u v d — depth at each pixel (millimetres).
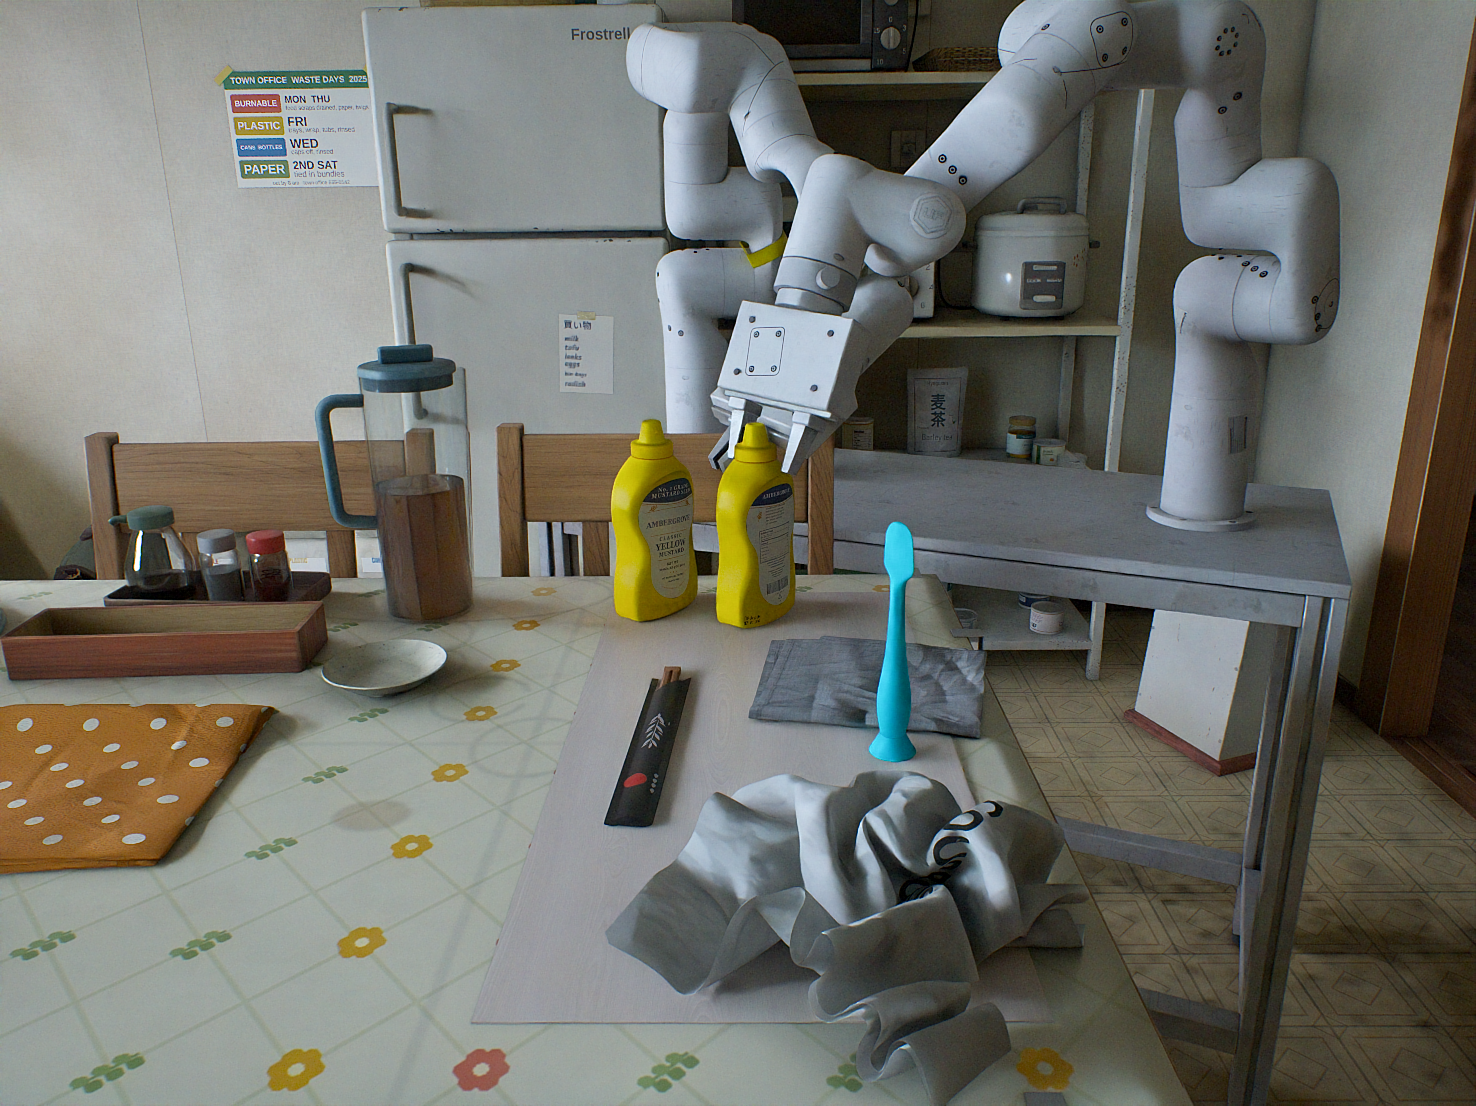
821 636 1034
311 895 667
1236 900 1685
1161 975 1621
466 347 2153
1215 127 1157
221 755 821
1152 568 1207
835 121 2636
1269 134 2635
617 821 734
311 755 833
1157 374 2811
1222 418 1283
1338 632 1149
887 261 1077
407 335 2102
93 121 2652
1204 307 1260
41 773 800
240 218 2717
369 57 1997
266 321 2792
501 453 1303
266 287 2767
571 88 2009
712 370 1547
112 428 2880
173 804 757
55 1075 532
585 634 1055
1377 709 2319
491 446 2212
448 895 665
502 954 612
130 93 2632
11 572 3004
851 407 1145
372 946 621
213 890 673
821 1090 518
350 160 2671
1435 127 2109
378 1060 539
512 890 669
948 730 847
